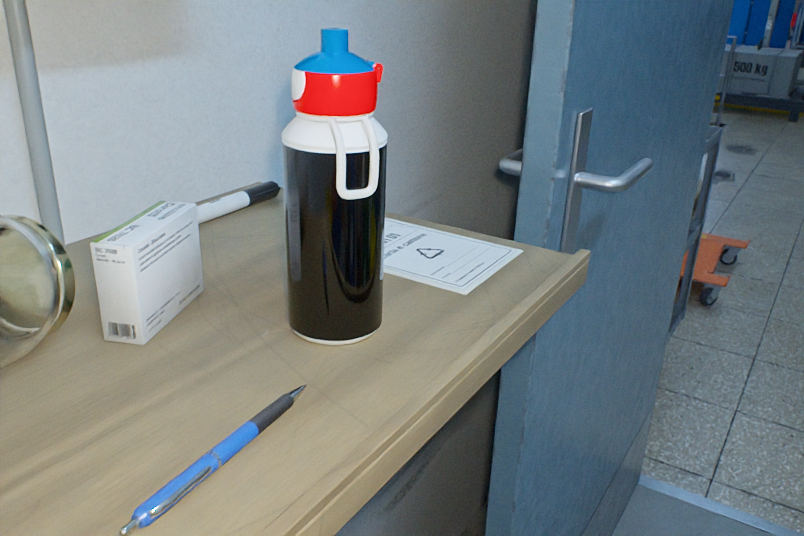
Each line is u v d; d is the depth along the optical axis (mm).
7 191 592
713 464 2051
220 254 637
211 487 359
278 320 525
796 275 3351
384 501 1351
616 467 1591
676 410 2296
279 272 605
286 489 359
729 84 7092
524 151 792
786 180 4877
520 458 931
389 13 995
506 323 517
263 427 398
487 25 1255
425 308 551
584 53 773
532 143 784
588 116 816
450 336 511
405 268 616
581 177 832
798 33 12309
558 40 734
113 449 384
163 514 341
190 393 435
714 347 2687
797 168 5186
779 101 6778
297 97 440
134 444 388
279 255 639
